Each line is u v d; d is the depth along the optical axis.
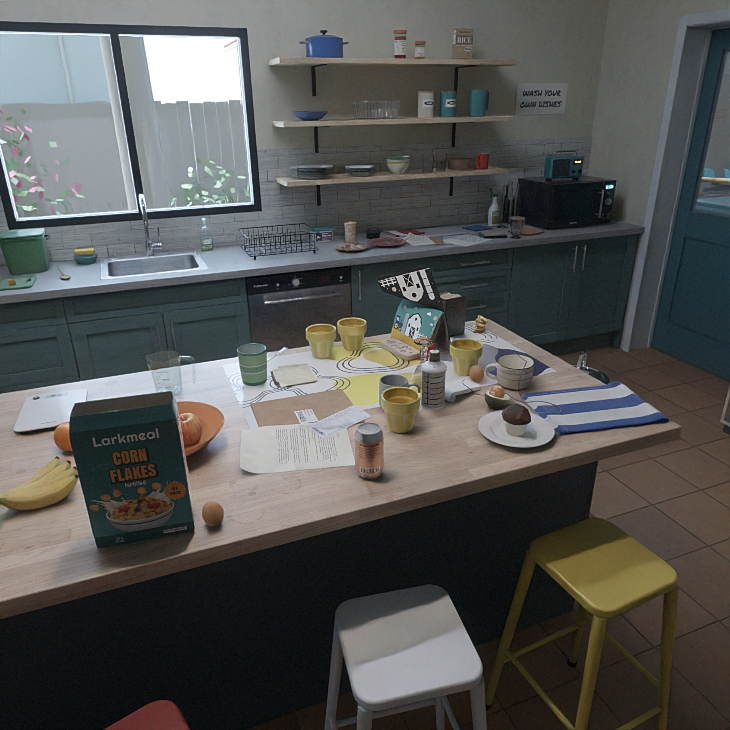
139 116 5.571
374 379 1.876
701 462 3.048
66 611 1.406
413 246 3.602
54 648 1.431
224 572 1.533
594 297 4.184
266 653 1.692
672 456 3.103
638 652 2.007
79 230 3.367
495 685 1.778
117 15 3.075
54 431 1.603
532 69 4.027
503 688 1.890
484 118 3.725
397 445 1.515
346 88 3.628
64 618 1.411
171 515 1.191
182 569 1.169
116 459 1.113
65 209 6.251
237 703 1.723
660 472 2.971
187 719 1.675
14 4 2.907
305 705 1.833
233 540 1.193
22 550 1.174
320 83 3.562
